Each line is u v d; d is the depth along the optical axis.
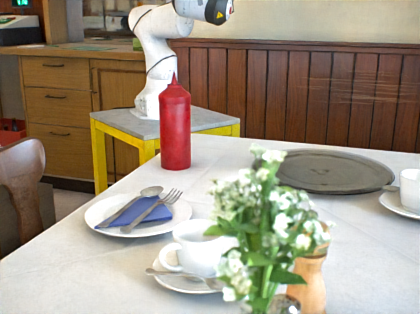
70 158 2.925
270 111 2.215
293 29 2.096
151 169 1.194
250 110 2.245
